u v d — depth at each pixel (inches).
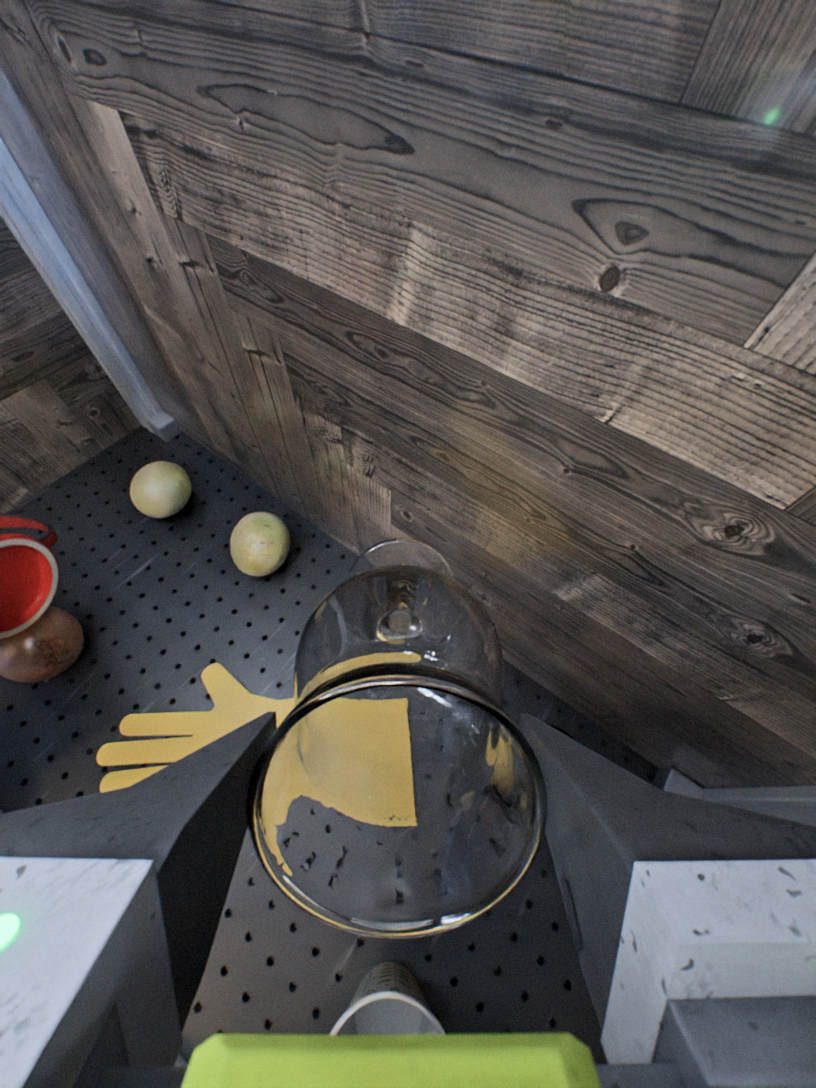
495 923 13.93
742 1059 1.98
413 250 7.70
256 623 19.00
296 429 15.57
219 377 16.57
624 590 10.56
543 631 14.60
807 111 4.05
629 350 6.60
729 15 3.94
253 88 7.40
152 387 22.65
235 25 6.83
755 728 11.10
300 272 9.86
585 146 5.25
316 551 20.99
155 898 2.51
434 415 10.43
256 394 15.61
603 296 6.30
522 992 13.42
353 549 20.71
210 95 8.03
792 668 8.95
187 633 18.67
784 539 7.14
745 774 12.94
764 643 8.95
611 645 12.61
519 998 13.01
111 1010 2.12
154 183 10.86
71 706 16.97
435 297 8.10
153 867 2.48
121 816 2.91
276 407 15.34
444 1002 12.92
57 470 22.53
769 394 5.86
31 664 15.61
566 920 14.02
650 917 2.36
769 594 8.06
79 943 2.06
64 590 19.58
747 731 11.40
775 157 4.37
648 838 2.80
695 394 6.45
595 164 5.31
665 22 4.20
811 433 5.86
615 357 6.81
